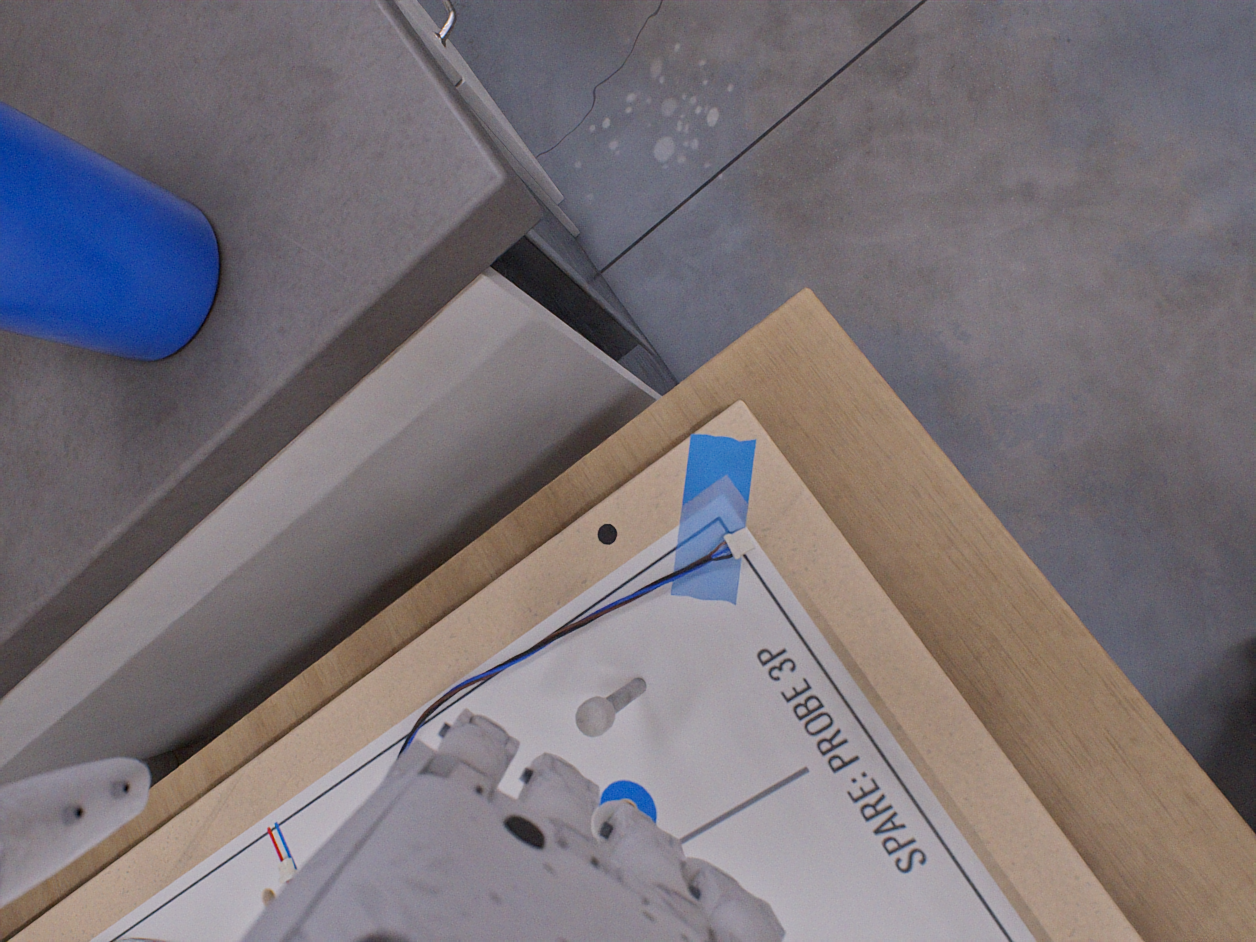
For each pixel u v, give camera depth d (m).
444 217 0.262
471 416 0.418
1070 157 0.990
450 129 0.264
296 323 0.283
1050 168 0.998
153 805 0.342
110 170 0.259
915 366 1.039
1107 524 0.941
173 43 0.321
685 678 0.240
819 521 0.229
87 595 0.339
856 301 1.075
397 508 0.474
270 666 0.617
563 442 0.546
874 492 0.240
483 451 0.473
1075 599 0.947
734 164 1.159
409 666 0.278
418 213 0.266
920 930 0.210
